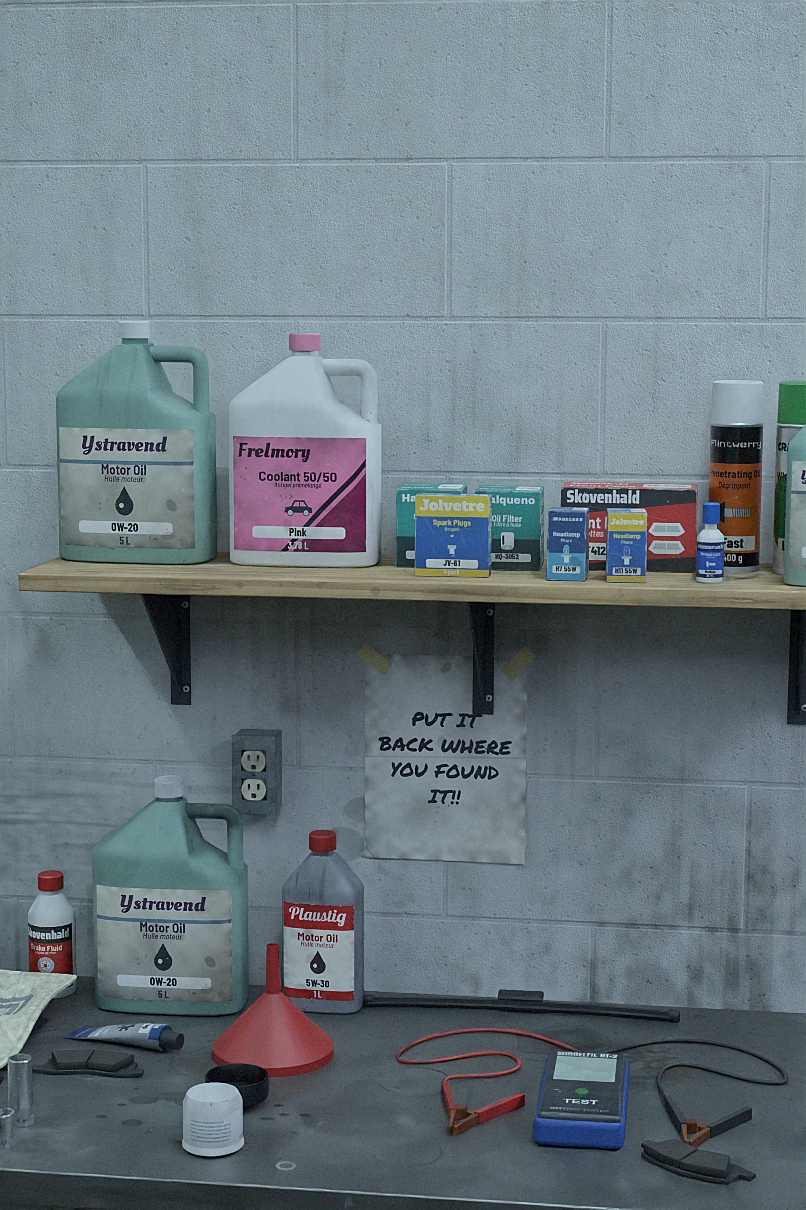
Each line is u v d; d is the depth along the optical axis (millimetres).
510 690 2684
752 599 2373
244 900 2661
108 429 2561
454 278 2614
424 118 2589
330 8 2585
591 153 2566
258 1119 2323
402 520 2551
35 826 2809
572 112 2562
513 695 2684
